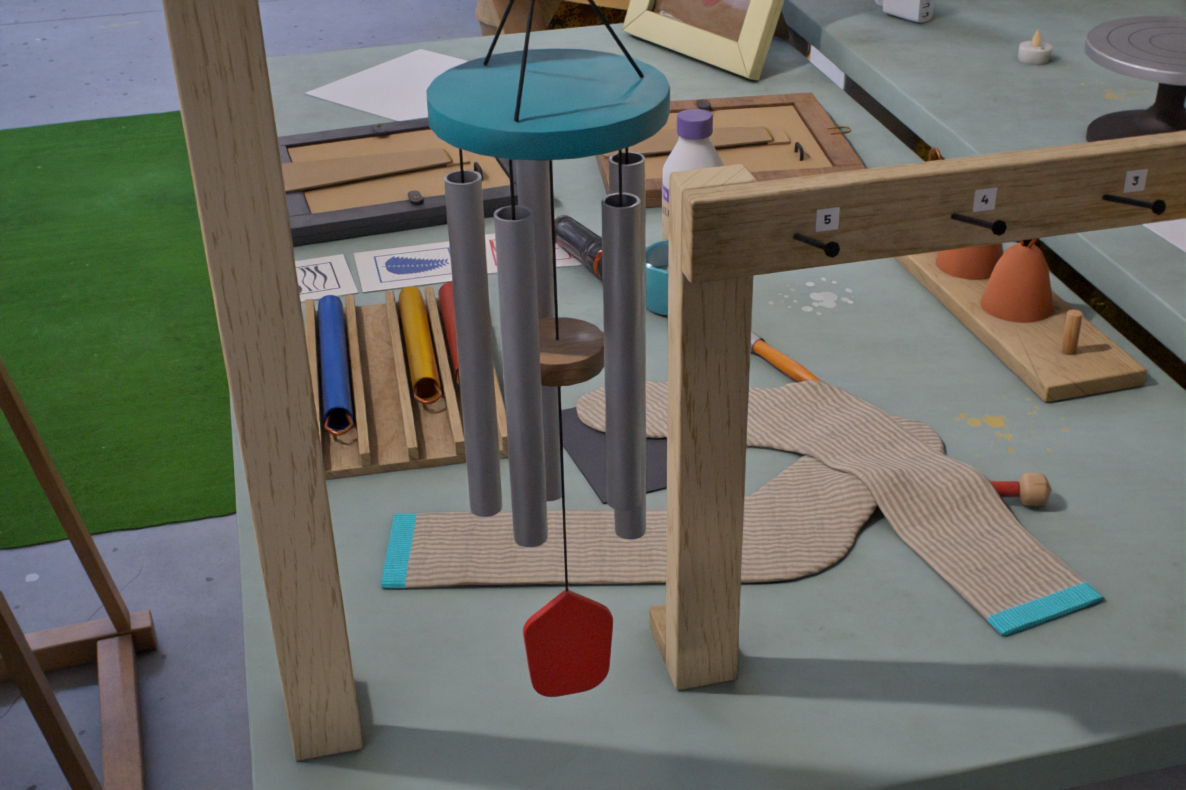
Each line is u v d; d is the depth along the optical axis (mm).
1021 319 1243
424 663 920
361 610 965
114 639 2143
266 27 4764
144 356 2928
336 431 1115
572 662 758
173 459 2610
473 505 705
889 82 1674
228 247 680
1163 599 957
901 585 975
